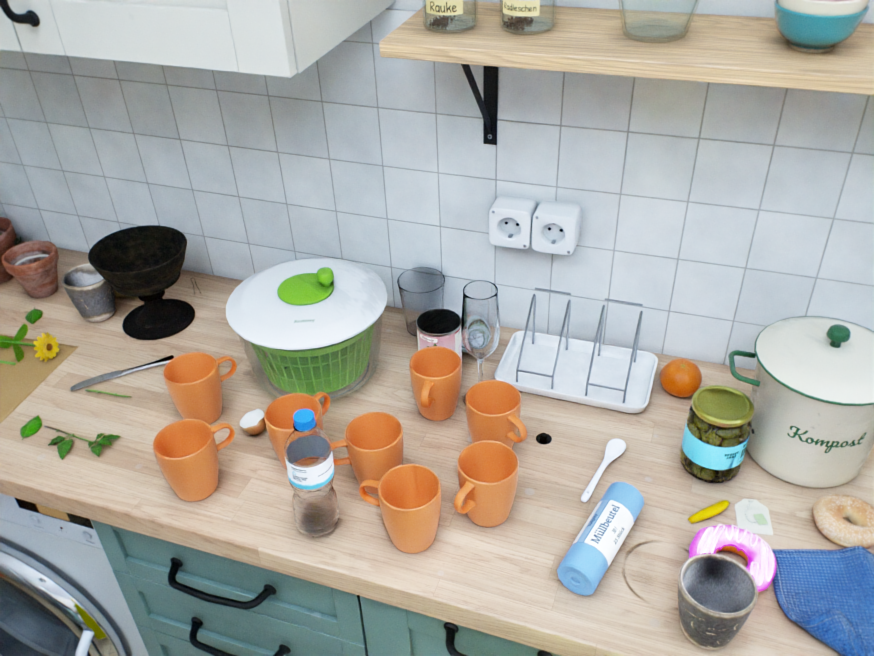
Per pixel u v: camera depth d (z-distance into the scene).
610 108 1.204
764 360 1.122
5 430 1.333
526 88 1.229
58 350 1.484
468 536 1.122
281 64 0.977
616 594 1.042
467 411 1.197
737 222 1.240
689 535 1.111
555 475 1.206
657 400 1.328
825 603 1.020
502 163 1.313
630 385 1.352
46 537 1.413
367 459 1.130
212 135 1.479
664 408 1.312
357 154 1.397
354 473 1.224
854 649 0.947
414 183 1.391
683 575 0.967
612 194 1.281
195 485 1.164
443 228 1.424
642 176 1.247
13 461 1.276
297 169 1.458
